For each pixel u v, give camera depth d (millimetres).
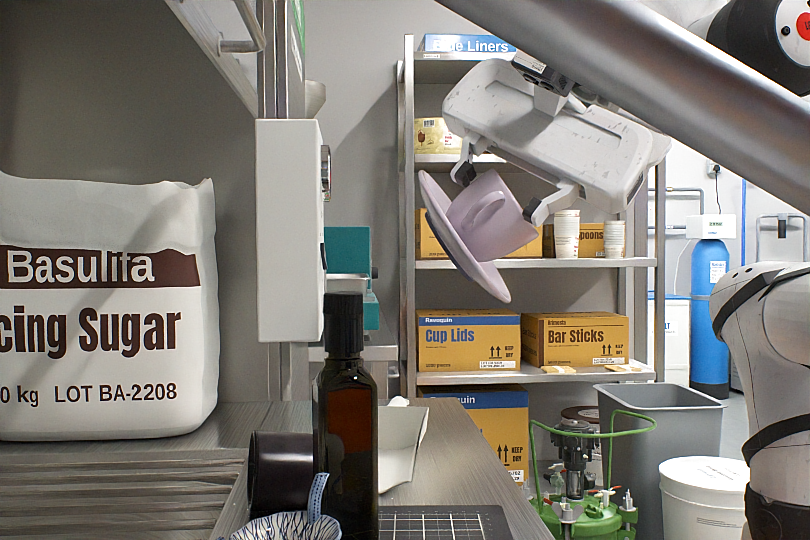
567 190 662
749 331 841
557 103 668
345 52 3302
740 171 172
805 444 785
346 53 3302
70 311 975
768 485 813
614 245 3006
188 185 1163
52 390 976
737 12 640
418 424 930
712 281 5389
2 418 979
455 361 3029
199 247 1032
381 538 653
